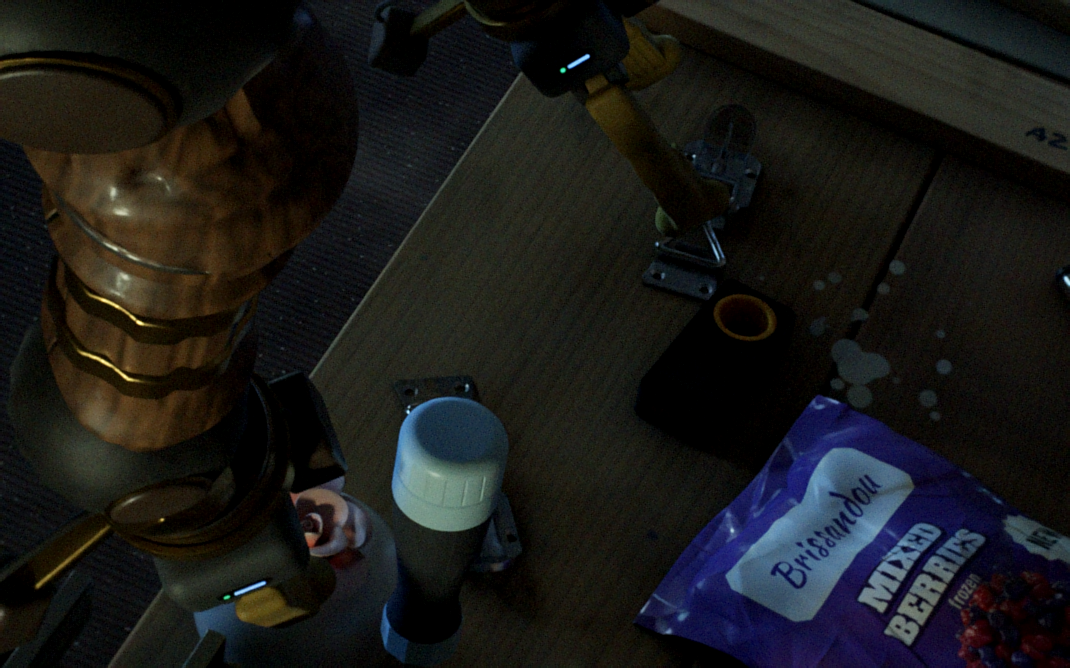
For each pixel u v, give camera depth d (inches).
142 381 28.96
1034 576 46.92
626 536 48.48
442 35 112.74
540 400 50.40
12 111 21.12
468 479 38.99
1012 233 55.26
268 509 35.46
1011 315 53.65
